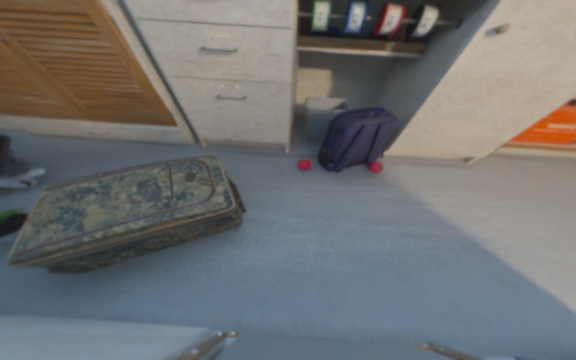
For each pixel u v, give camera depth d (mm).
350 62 1144
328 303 616
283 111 883
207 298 612
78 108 960
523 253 768
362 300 627
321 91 1319
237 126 982
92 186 651
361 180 1024
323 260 713
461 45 634
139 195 628
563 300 653
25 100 940
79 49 714
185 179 694
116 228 542
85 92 878
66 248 502
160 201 616
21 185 856
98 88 857
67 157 1052
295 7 591
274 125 961
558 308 635
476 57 644
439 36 749
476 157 1104
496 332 582
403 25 975
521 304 638
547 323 604
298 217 842
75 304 586
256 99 836
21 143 1120
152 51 703
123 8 649
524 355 547
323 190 962
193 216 593
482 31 582
